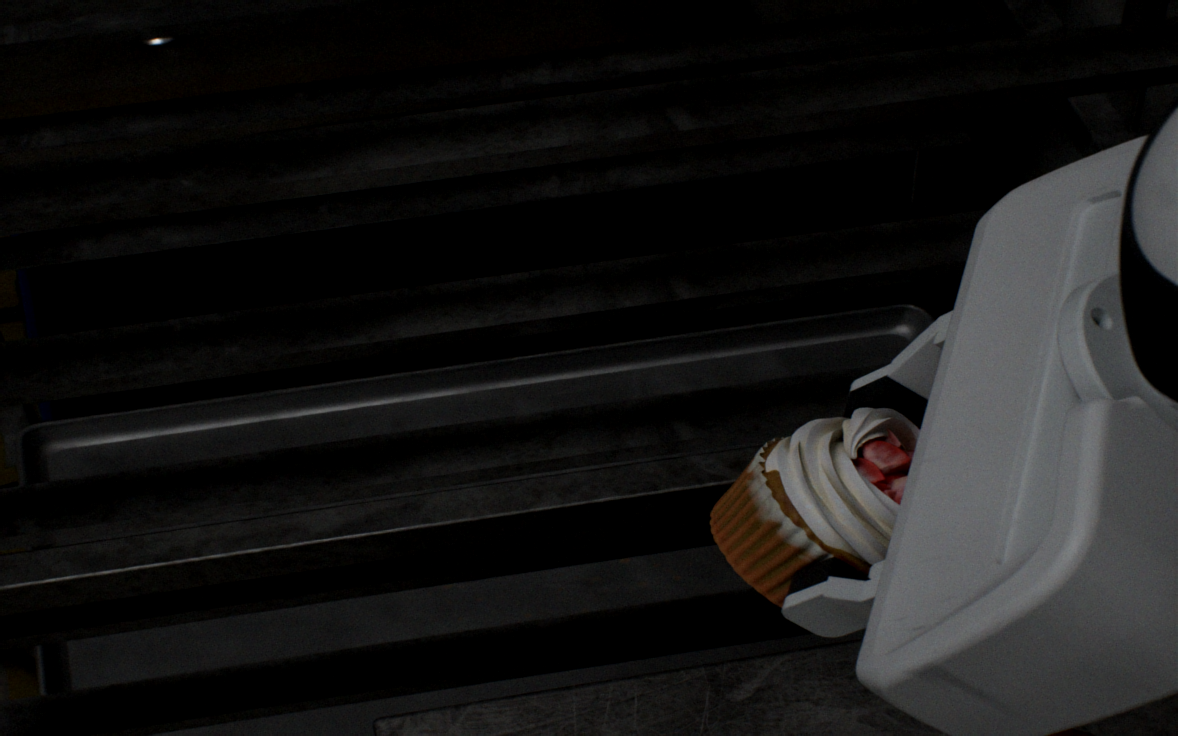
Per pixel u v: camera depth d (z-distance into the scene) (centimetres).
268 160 93.1
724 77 96.1
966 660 49.7
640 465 113.2
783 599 60.6
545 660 129.3
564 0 271.1
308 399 175.4
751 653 157.8
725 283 103.8
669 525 121.0
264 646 159.6
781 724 95.9
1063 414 53.7
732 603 131.8
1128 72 95.5
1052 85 95.3
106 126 146.7
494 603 161.7
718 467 113.0
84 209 91.4
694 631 130.4
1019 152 177.1
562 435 113.1
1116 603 48.3
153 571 109.9
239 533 110.9
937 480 55.3
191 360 101.3
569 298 103.4
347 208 157.8
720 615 131.2
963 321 60.1
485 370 176.5
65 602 110.8
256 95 148.6
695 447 113.3
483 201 157.9
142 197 91.6
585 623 131.1
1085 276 57.6
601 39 265.3
